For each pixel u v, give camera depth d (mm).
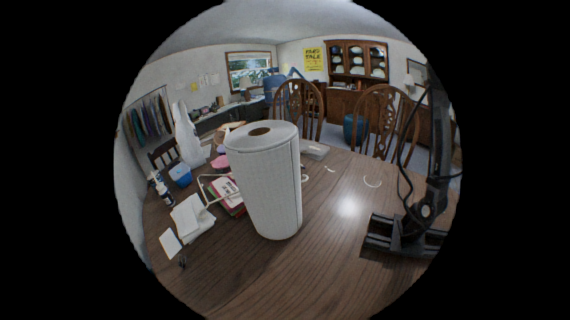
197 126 2507
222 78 2538
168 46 981
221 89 2637
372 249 286
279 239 355
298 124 3301
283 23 1616
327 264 281
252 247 340
